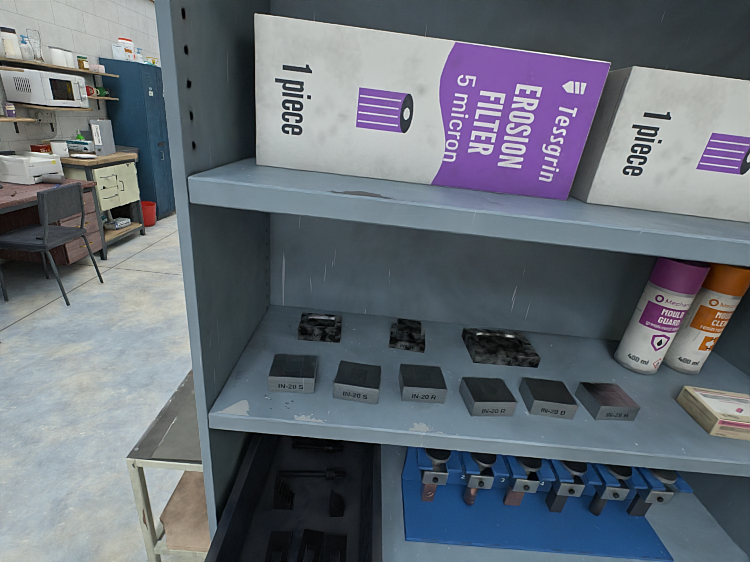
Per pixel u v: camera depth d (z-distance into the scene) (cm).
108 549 134.6
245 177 35.8
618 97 41.9
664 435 49.9
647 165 43.8
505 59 39.3
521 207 38.0
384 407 48.7
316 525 59.8
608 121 43.3
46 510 144.3
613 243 35.3
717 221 44.4
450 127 41.9
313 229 64.5
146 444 96.4
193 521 113.6
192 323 39.1
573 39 52.8
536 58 39.3
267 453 67.2
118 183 370.9
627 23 52.0
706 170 43.8
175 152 32.2
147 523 102.6
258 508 61.1
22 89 306.3
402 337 61.1
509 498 63.4
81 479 157.1
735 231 39.5
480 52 39.0
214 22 35.6
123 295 298.8
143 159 447.2
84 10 381.3
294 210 34.3
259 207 34.2
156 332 258.3
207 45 34.7
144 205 463.6
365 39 38.4
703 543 64.9
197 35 32.6
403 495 65.9
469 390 49.9
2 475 154.8
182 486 123.3
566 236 35.1
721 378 64.5
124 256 367.3
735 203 45.2
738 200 45.0
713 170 43.8
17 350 225.4
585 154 47.4
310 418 45.5
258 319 63.6
